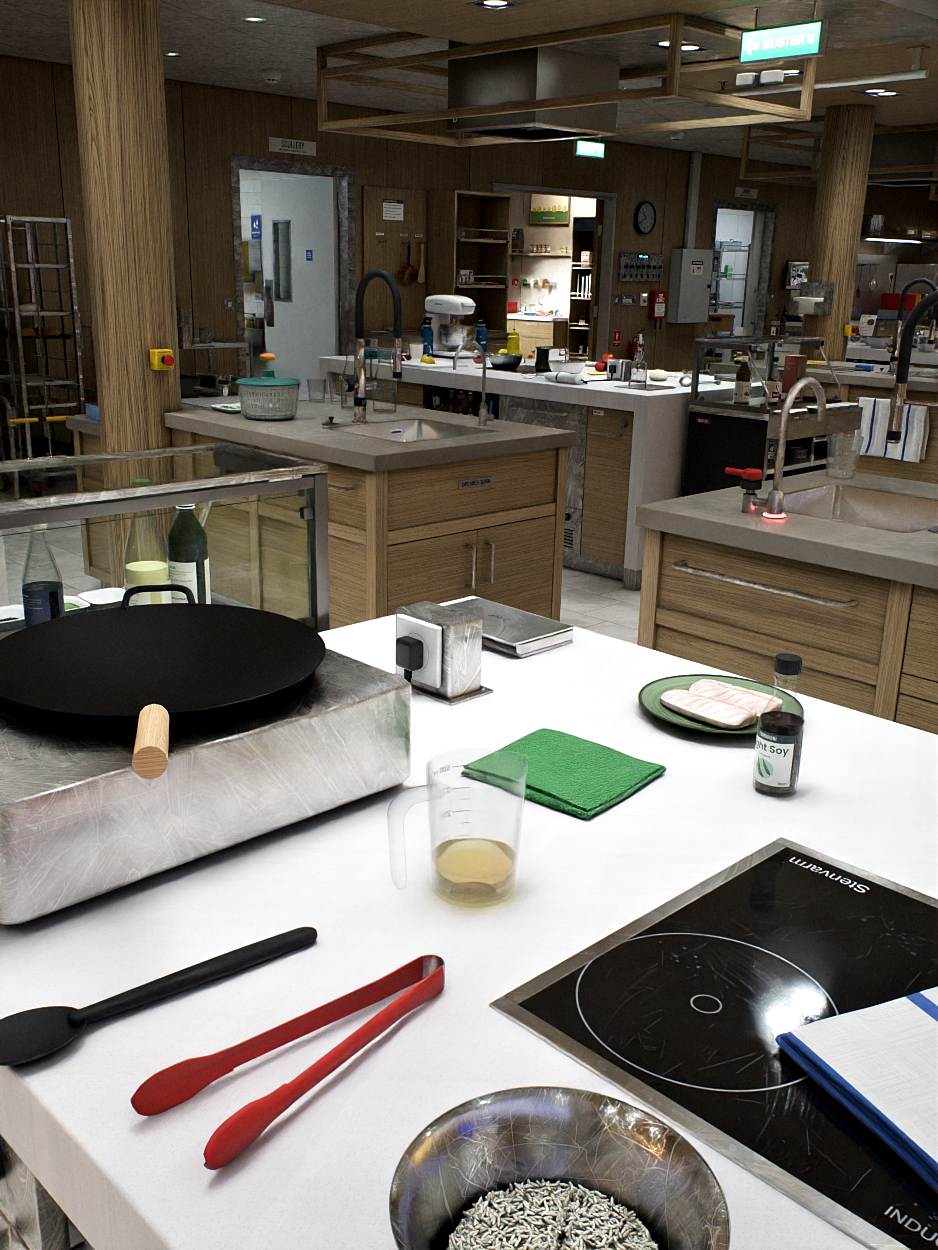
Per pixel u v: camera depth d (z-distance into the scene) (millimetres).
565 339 13255
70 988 924
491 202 9885
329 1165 750
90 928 1007
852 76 6374
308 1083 799
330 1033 877
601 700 1563
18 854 968
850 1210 722
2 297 7341
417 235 9569
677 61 4933
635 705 1548
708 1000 923
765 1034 884
